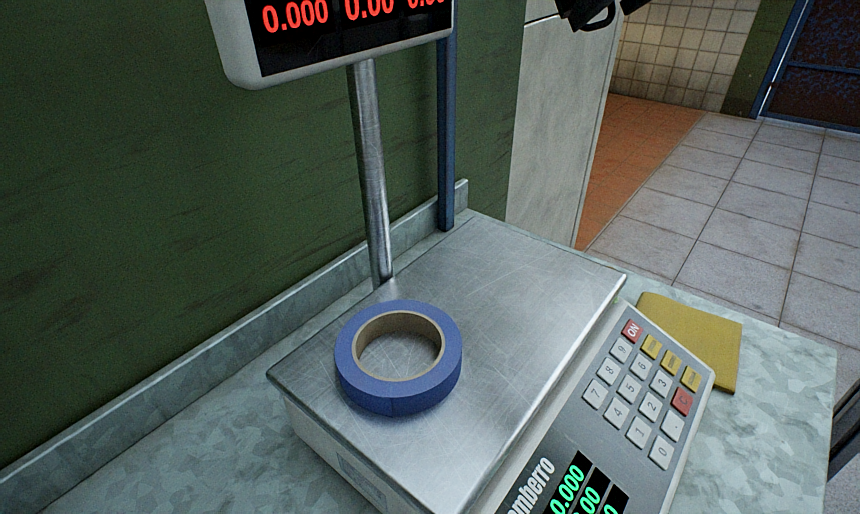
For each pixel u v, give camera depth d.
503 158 0.936
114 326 0.428
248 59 0.285
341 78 0.532
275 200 0.521
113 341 0.433
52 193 0.352
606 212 2.451
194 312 0.491
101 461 0.448
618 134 3.339
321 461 0.454
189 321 0.490
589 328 0.439
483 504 0.335
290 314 0.582
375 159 0.419
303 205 0.557
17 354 0.374
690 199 2.552
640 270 2.042
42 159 0.340
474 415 0.361
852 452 0.612
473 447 0.339
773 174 2.786
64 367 0.406
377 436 0.348
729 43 3.413
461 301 0.470
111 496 0.429
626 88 4.031
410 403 0.354
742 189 2.638
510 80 0.842
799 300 1.868
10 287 0.353
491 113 0.832
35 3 0.306
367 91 0.381
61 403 0.416
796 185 2.668
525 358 0.408
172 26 0.375
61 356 0.401
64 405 0.419
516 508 0.338
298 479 0.439
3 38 0.300
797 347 0.565
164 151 0.406
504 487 0.346
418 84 0.643
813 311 1.815
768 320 1.778
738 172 2.814
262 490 0.431
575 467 0.371
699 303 0.632
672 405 0.438
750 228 2.306
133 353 0.453
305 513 0.414
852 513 1.200
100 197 0.379
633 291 0.654
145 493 0.431
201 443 0.471
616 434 0.401
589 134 1.403
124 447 0.463
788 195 2.574
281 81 0.310
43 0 0.308
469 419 0.359
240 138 0.459
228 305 0.523
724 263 2.075
